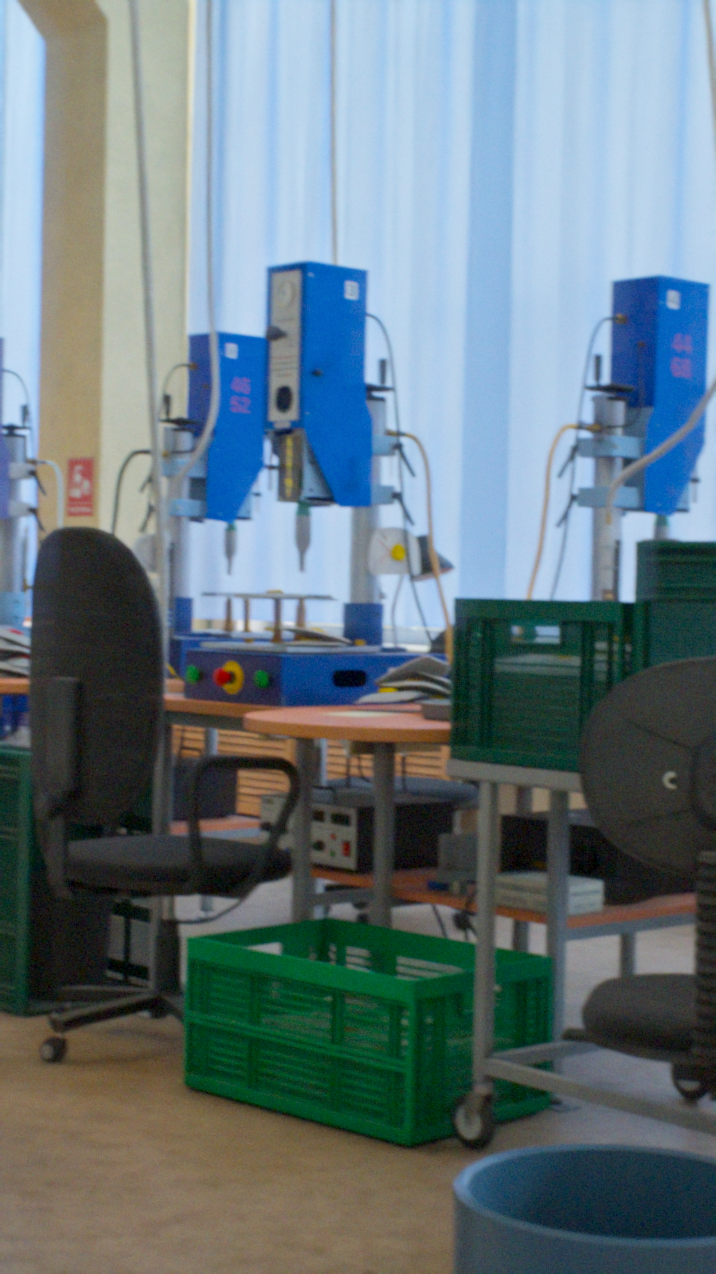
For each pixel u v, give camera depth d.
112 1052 4.367
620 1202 0.491
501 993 3.837
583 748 2.775
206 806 5.584
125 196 8.721
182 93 8.902
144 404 8.818
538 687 3.558
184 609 5.691
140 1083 4.099
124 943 5.069
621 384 4.508
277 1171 3.501
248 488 5.799
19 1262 3.005
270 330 4.481
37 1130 3.731
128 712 4.134
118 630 4.144
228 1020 3.971
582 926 4.028
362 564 4.659
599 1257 0.420
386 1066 3.685
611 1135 3.788
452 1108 3.745
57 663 4.283
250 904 6.470
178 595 5.697
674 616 3.461
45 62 8.989
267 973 3.895
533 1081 3.544
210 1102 3.960
